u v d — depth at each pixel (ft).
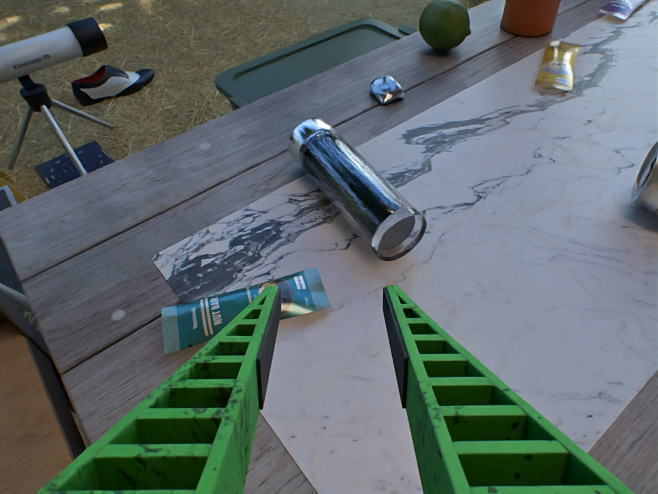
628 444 0.939
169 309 1.175
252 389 0.358
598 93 1.804
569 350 1.081
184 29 7.000
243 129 1.733
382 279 1.239
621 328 1.114
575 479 0.264
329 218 1.400
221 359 0.370
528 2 2.040
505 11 2.158
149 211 1.452
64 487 0.245
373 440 0.961
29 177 4.760
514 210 1.393
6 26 7.329
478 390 0.335
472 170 1.524
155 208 1.461
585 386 1.021
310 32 6.780
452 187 1.472
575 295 1.182
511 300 1.179
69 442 1.320
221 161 1.608
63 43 4.118
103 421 1.011
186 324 1.134
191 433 0.302
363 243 1.327
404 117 1.747
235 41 6.661
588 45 2.067
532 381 1.034
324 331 1.139
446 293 1.201
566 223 1.350
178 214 1.438
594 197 1.418
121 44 6.756
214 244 1.346
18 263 1.327
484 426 0.303
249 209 1.439
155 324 1.173
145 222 1.420
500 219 1.371
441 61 2.023
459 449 0.269
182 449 0.269
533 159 1.550
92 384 1.070
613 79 1.868
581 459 0.260
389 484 0.904
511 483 0.274
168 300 1.221
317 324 1.153
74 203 1.490
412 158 1.577
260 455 0.951
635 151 1.559
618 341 1.091
